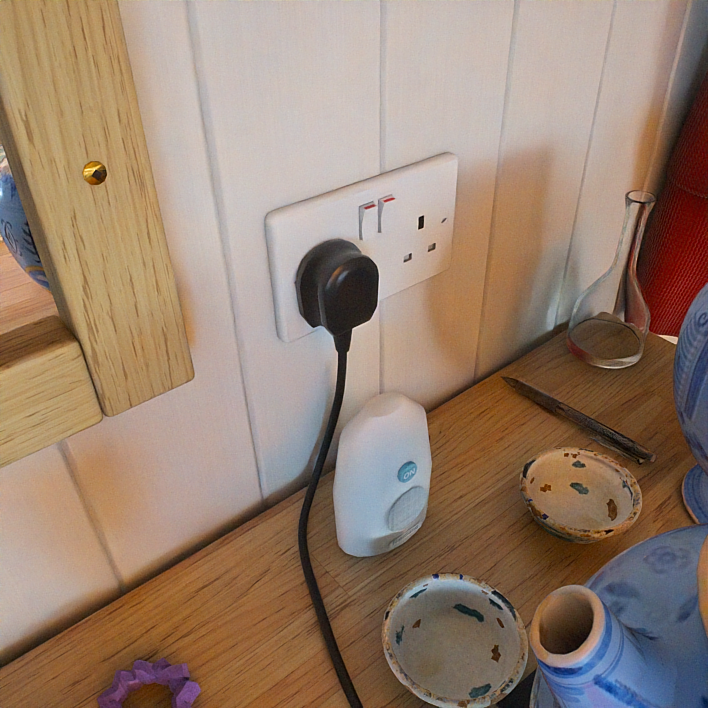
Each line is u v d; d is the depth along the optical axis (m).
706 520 0.438
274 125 0.337
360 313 0.390
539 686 0.218
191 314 0.361
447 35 0.383
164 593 0.412
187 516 0.434
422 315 0.495
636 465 0.490
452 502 0.466
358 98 0.363
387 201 0.395
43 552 0.370
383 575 0.420
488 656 0.373
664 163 0.630
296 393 0.445
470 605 0.388
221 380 0.397
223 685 0.364
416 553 0.432
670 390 0.558
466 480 0.482
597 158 0.548
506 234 0.514
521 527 0.447
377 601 0.405
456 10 0.378
